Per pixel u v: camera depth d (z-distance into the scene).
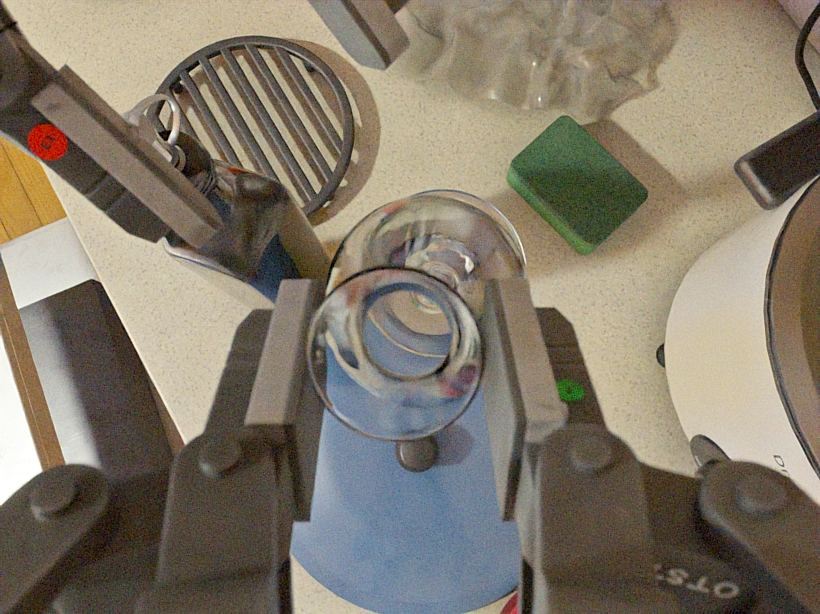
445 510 0.483
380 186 0.547
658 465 0.500
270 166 0.536
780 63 0.545
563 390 0.096
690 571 0.076
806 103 0.539
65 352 1.224
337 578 0.491
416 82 0.559
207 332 0.535
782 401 0.331
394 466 0.489
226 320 0.535
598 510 0.074
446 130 0.551
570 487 0.076
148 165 0.114
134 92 0.572
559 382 0.097
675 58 0.551
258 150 0.538
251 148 0.539
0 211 1.546
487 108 0.552
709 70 0.548
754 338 0.352
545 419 0.086
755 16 0.553
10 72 0.100
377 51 0.121
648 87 0.548
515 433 0.087
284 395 0.090
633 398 0.509
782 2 0.549
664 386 0.509
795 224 0.338
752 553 0.069
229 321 0.535
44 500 0.074
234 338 0.107
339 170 0.532
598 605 0.059
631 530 0.071
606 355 0.515
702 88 0.545
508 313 0.105
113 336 1.233
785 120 0.537
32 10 0.590
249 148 0.558
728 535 0.072
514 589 0.491
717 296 0.404
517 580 0.485
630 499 0.075
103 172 0.116
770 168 0.379
